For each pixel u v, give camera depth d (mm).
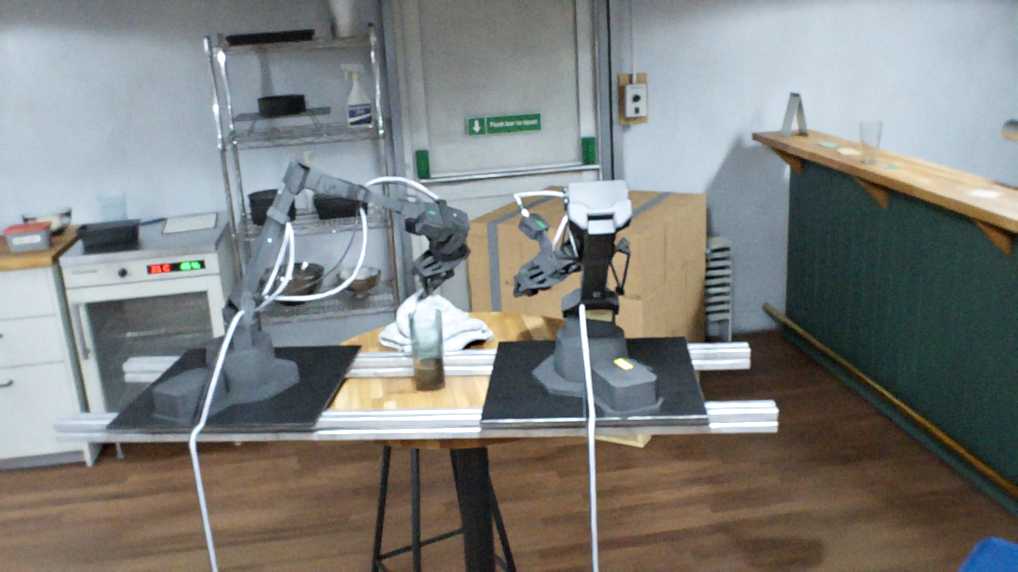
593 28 4425
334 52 4296
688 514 3326
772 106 4705
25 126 4161
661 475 3606
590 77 4487
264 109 3935
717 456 3725
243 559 3200
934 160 4932
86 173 4263
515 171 4445
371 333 2171
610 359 1678
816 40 4642
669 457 3741
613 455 3784
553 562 3092
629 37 4494
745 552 3080
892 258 3826
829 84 4718
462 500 2034
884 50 4720
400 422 1626
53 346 3756
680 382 1689
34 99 4134
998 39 4800
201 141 4306
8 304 3680
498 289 3932
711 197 4789
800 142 4267
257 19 4198
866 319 4082
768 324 5043
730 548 3107
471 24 4341
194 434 1575
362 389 1859
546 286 1804
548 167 4578
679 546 3138
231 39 3767
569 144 4574
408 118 4383
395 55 4289
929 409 3658
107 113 4207
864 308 4091
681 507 3374
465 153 4505
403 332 2060
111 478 3813
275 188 4422
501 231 3848
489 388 1711
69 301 3682
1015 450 3155
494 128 4480
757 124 4721
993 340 3222
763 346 4820
